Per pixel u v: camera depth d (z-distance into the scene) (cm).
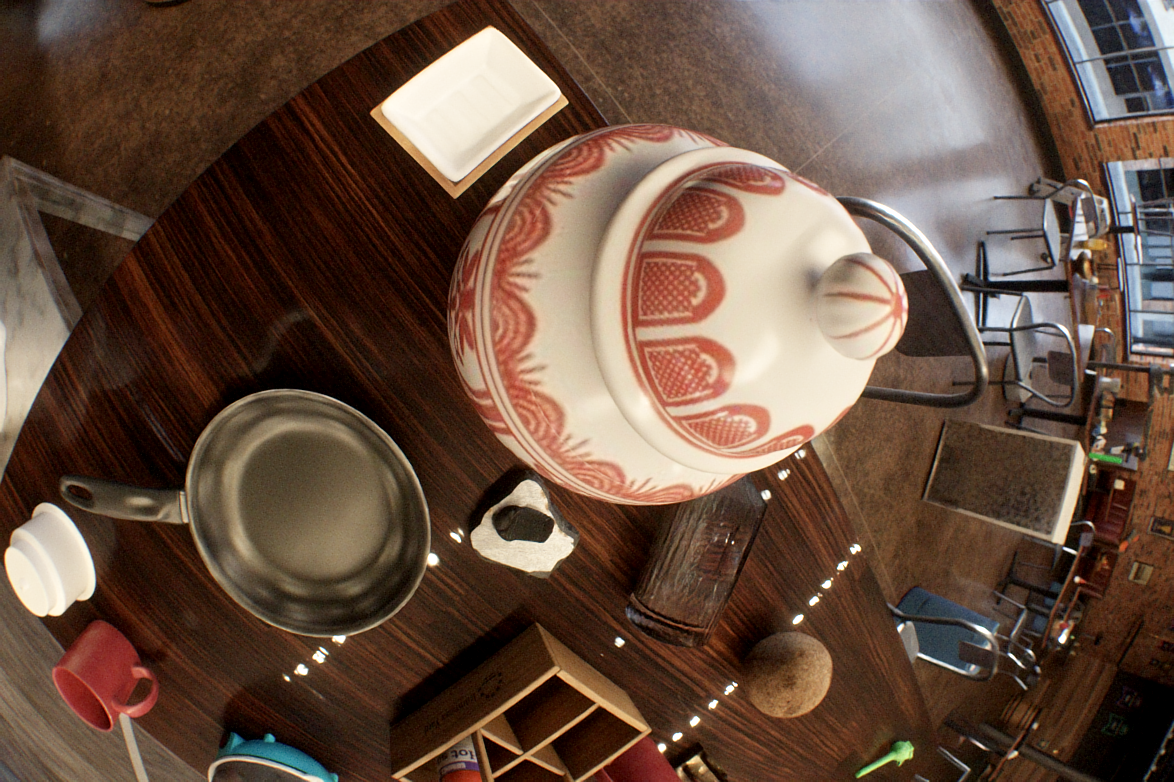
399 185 32.7
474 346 17.8
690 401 12.9
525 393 16.6
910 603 212.8
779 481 49.0
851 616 58.5
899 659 68.6
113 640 21.4
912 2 198.6
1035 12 209.6
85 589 21.3
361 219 31.9
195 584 27.6
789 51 157.4
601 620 42.3
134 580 24.7
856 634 60.0
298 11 92.2
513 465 38.0
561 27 123.4
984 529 264.4
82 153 67.5
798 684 41.3
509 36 34.4
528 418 17.1
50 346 23.6
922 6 203.8
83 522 22.3
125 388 24.7
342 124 30.3
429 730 32.4
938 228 202.9
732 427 13.0
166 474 26.6
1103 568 390.1
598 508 41.2
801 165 161.7
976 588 278.0
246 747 26.0
